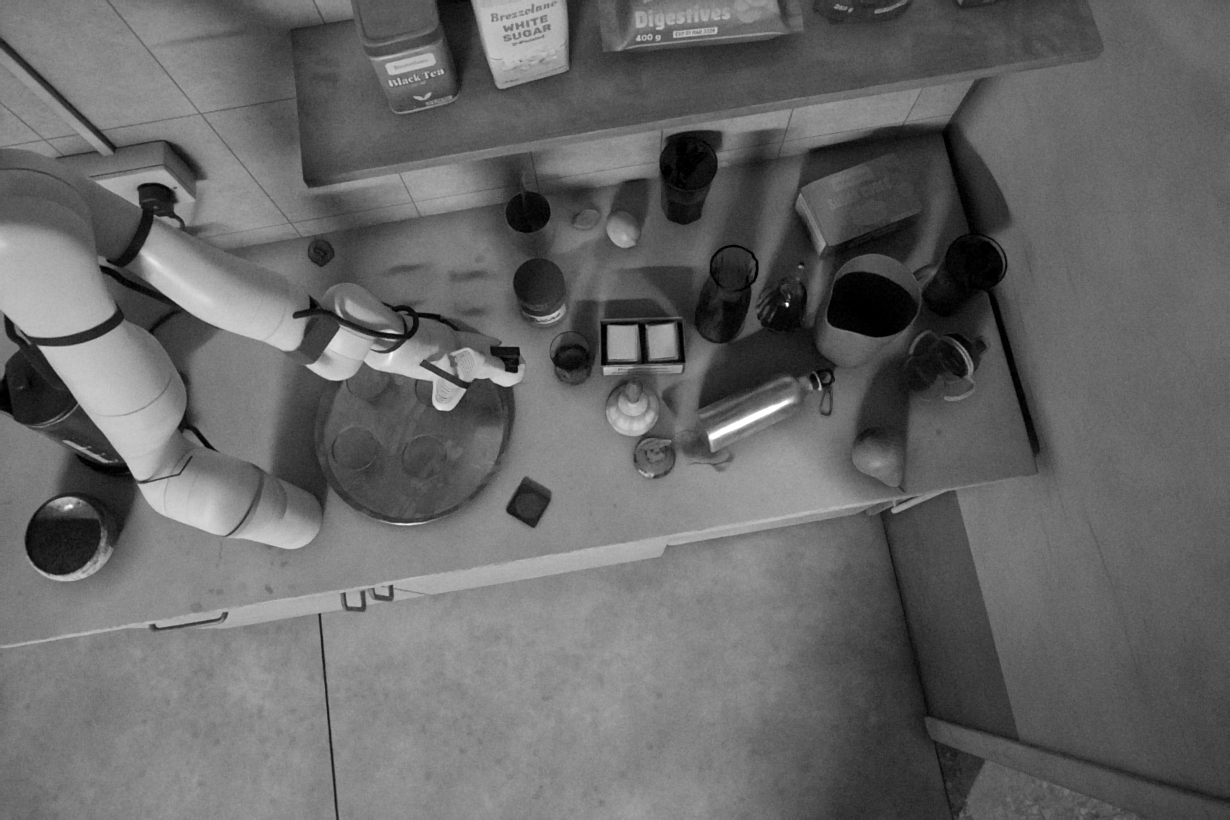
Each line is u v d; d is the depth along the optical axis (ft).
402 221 4.646
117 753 6.738
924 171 4.608
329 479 4.287
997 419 4.283
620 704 6.694
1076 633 4.235
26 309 2.229
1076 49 3.024
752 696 6.673
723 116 3.047
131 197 3.770
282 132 3.740
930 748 6.539
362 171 3.015
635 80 3.055
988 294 4.579
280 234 4.583
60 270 2.170
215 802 6.629
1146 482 3.497
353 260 4.603
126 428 2.747
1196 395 3.127
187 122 3.569
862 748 6.556
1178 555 3.371
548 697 6.725
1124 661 3.859
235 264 2.628
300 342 2.851
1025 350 4.290
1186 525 3.296
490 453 4.323
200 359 4.504
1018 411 4.289
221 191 4.100
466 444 4.338
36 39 3.006
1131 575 3.702
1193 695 3.418
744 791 6.516
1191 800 3.465
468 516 4.263
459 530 4.249
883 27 3.071
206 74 3.313
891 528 6.795
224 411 4.433
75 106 3.365
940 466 4.239
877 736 6.573
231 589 4.220
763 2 2.876
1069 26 3.046
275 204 4.290
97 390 2.572
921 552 6.213
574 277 4.536
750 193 4.613
